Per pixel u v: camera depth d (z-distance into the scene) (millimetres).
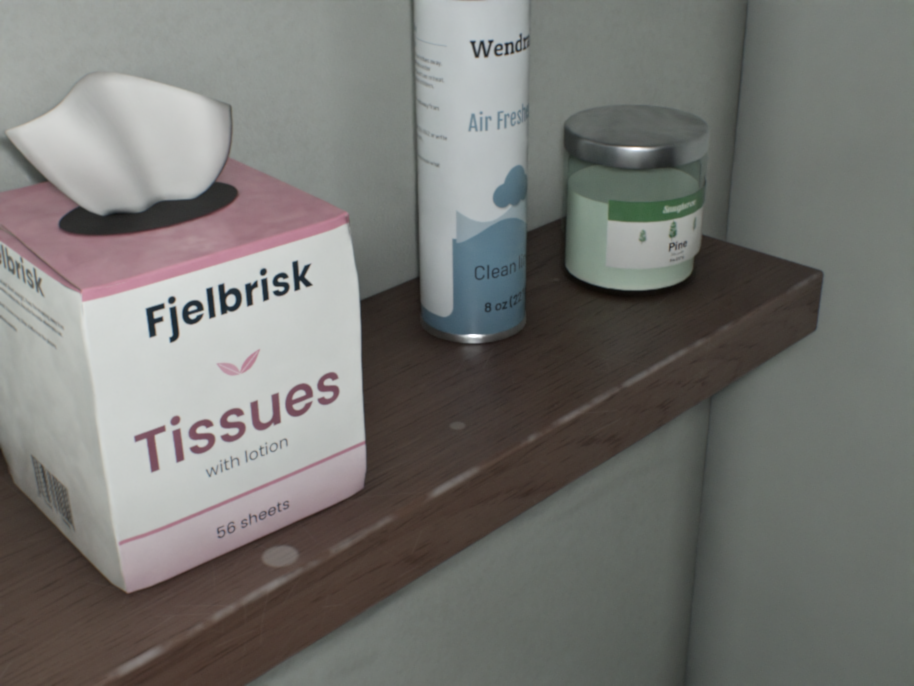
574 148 692
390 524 522
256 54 612
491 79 600
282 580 486
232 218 479
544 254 768
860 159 888
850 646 1037
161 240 460
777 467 1029
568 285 727
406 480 546
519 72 609
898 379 924
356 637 809
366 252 709
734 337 688
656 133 689
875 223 896
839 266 928
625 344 660
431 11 592
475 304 651
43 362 464
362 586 521
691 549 1115
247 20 602
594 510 975
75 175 466
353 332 502
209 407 469
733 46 915
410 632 850
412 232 731
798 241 945
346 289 493
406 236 728
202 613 467
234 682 483
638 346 658
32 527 517
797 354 979
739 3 903
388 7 664
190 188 496
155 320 441
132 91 483
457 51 594
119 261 443
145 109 486
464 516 558
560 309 698
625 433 636
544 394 613
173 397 457
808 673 1078
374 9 658
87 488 470
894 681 1017
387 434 580
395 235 721
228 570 490
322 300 486
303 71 636
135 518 465
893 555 978
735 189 969
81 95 464
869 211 896
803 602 1056
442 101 608
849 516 995
